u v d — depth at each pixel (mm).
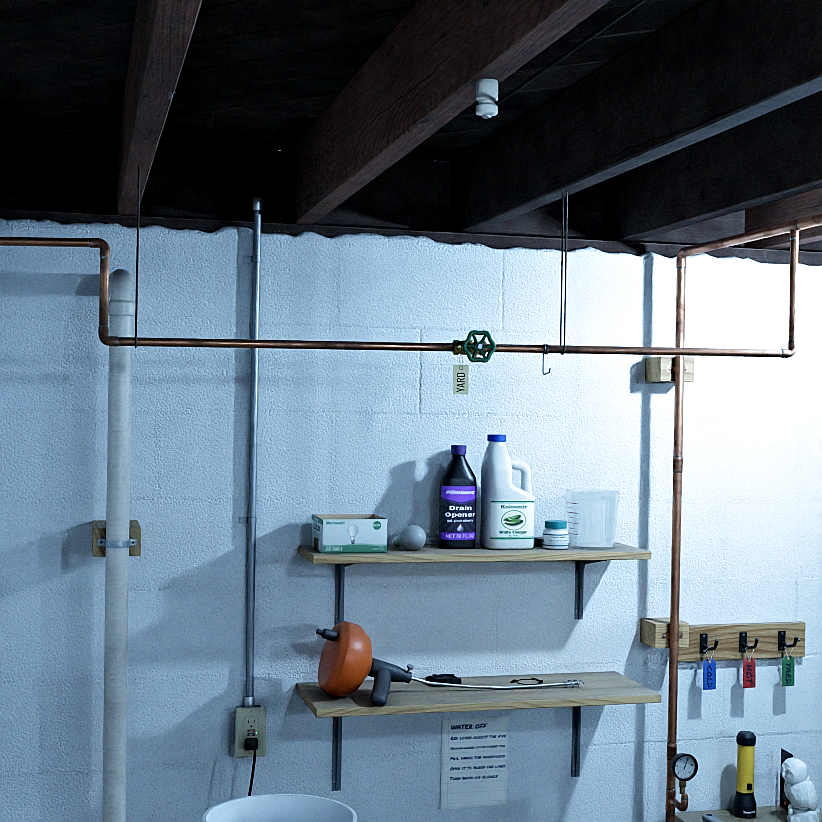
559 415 3193
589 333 3211
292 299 3028
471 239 3154
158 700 2958
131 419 2939
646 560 3253
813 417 3368
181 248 2963
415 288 3100
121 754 2713
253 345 2377
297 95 2578
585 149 2373
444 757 3123
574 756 3205
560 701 2910
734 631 3292
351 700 2860
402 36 2037
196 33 2155
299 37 2170
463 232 3151
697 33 1943
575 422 3203
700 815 3236
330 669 2843
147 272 2945
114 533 2703
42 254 2887
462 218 3136
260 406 3011
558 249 3210
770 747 3344
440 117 1894
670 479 3268
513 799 3171
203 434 2979
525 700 2891
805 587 3365
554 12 1380
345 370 3060
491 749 3153
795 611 3360
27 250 2879
